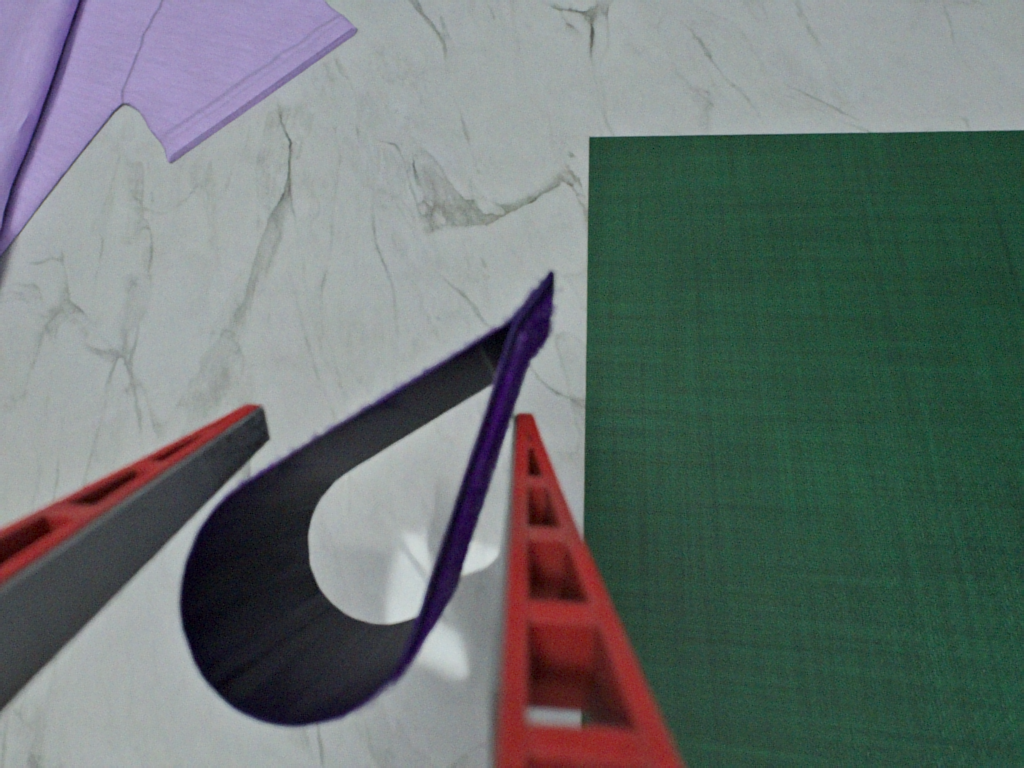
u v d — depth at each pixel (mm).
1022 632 180
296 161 284
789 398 215
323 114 294
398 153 279
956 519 194
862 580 190
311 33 310
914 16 276
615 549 202
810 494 202
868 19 278
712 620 191
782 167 251
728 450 210
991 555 189
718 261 238
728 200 248
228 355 249
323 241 265
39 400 251
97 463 237
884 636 184
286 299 256
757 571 195
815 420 211
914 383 212
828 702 179
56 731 202
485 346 95
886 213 238
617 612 195
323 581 211
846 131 256
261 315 254
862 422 209
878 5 281
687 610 193
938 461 201
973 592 186
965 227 232
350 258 260
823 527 197
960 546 191
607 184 257
